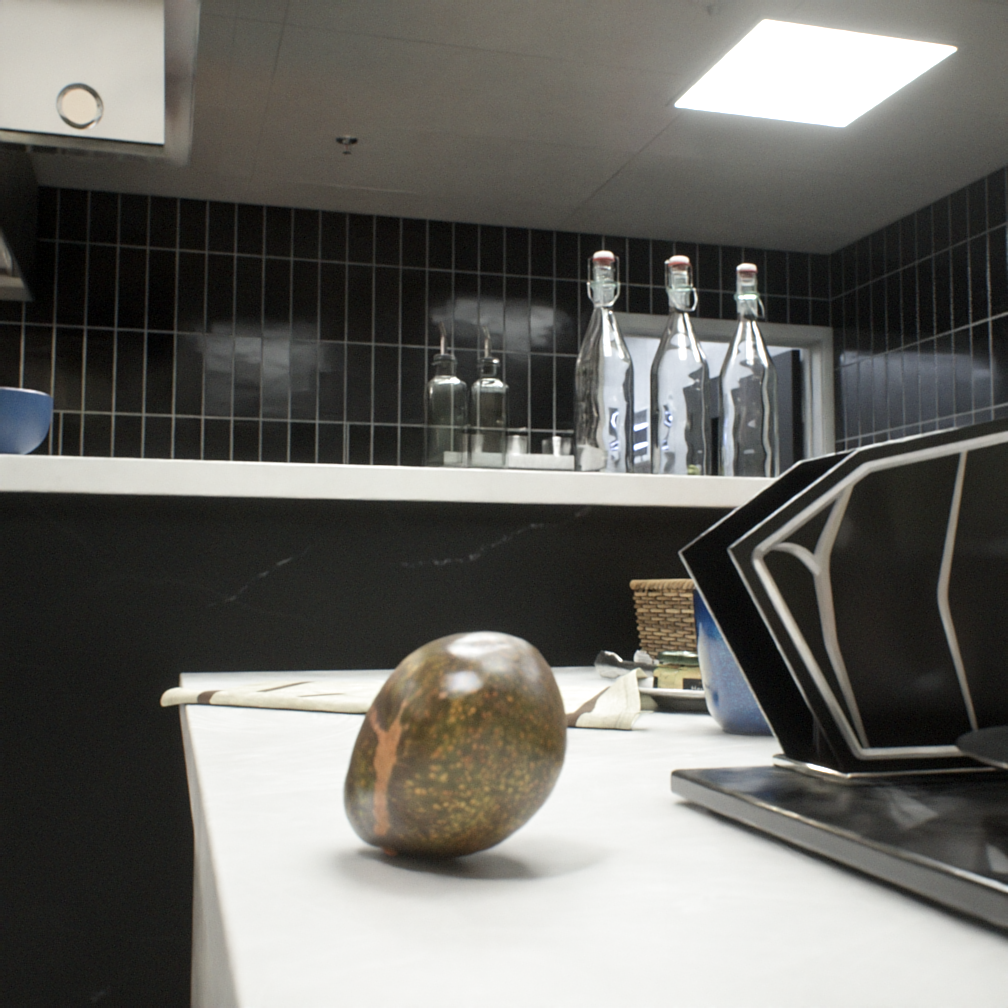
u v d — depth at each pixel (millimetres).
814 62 3290
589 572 1575
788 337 5092
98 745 1397
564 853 455
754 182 4272
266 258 4529
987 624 546
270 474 1452
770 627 516
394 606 1502
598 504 1571
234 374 4466
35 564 1392
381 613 1497
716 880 413
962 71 3354
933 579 540
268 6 2991
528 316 4796
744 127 3764
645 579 1596
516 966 318
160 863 1406
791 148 3942
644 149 3955
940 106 3597
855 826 430
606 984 304
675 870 428
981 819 444
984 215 4203
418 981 306
